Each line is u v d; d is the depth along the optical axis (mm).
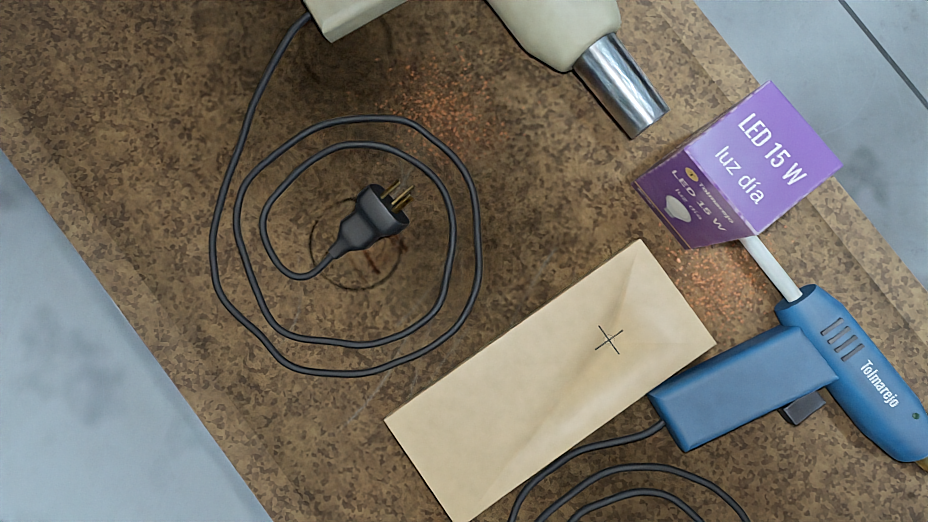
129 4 507
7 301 671
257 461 487
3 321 670
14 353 668
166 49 505
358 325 493
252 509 660
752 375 458
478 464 470
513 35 507
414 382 491
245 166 500
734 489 487
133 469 662
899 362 493
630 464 484
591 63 455
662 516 486
